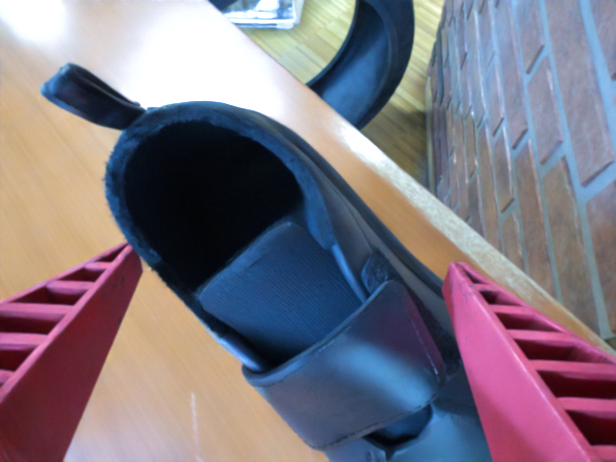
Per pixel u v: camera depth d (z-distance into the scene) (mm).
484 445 112
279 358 101
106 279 91
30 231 262
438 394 106
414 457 111
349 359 88
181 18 327
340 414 98
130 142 89
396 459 111
